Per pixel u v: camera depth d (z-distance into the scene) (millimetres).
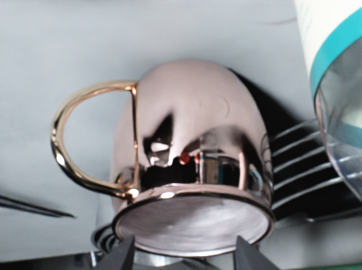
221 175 286
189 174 284
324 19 145
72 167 287
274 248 1554
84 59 339
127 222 339
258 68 349
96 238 457
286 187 457
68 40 324
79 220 533
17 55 334
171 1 300
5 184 471
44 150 426
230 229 352
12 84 358
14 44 326
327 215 468
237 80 332
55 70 347
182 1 300
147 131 301
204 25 316
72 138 412
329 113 172
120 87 331
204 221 364
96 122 396
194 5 303
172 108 302
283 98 376
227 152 291
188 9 306
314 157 442
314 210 468
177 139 292
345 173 465
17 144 418
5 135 407
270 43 330
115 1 300
